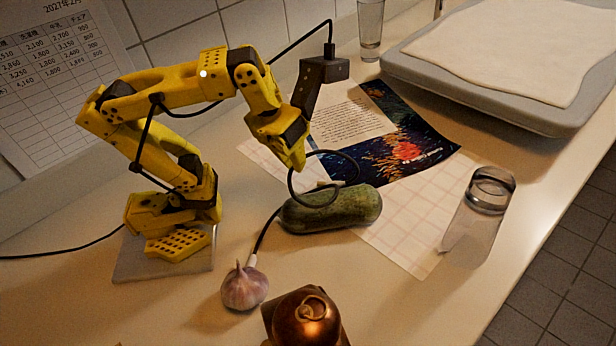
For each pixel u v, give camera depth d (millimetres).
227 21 676
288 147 409
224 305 457
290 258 497
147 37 588
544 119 536
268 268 489
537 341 1175
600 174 1633
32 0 465
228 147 675
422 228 510
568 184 541
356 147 640
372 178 584
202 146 684
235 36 703
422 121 674
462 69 645
